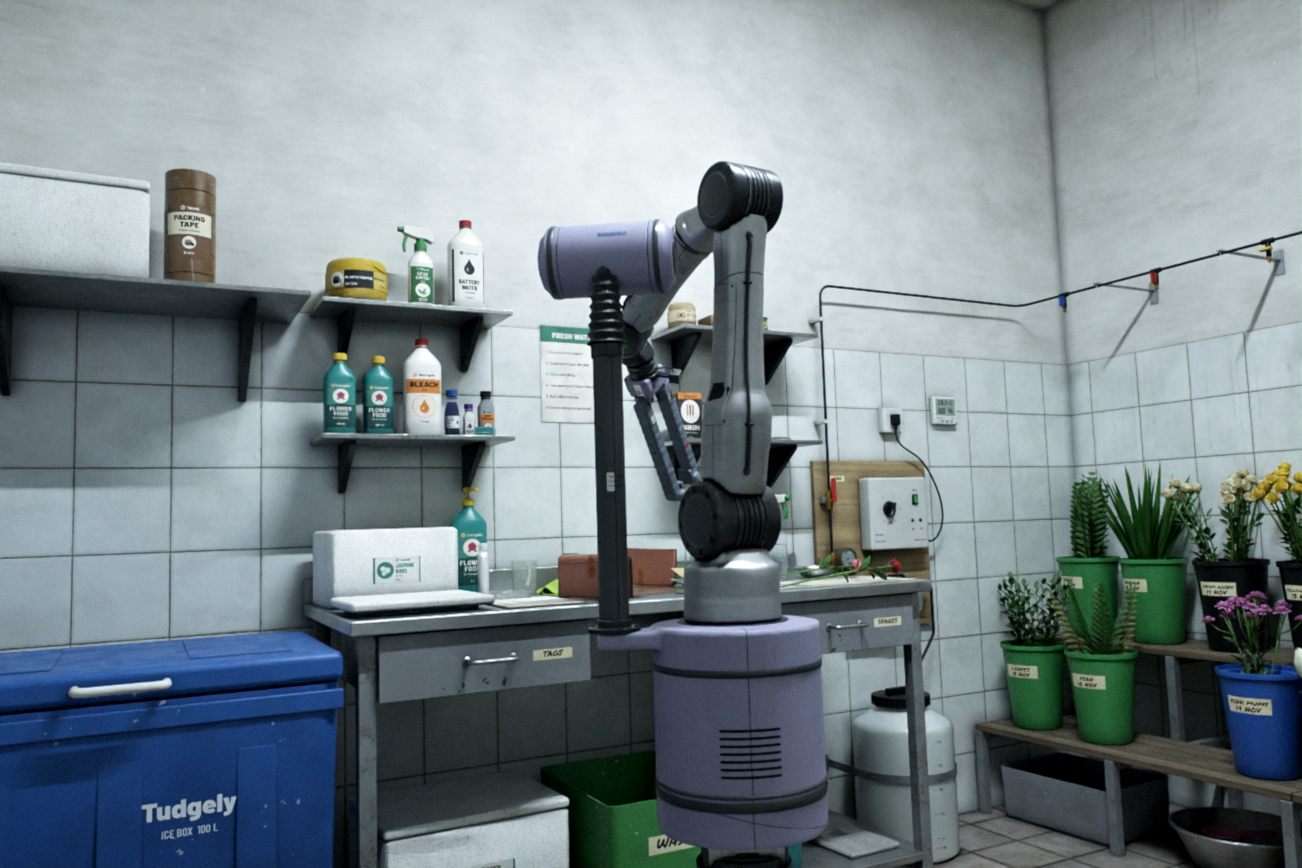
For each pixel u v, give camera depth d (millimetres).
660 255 1698
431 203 2709
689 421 2891
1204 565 3070
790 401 3210
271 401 2464
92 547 2254
